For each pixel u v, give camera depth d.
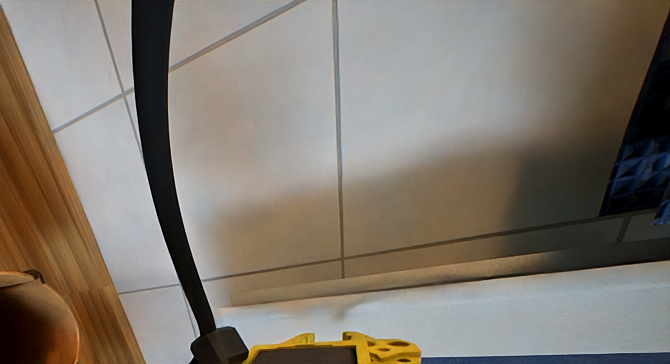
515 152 0.167
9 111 0.242
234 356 0.068
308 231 0.226
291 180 0.212
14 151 0.260
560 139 0.159
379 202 0.201
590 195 0.166
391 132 0.181
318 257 0.233
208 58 0.193
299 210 0.221
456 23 0.151
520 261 0.162
